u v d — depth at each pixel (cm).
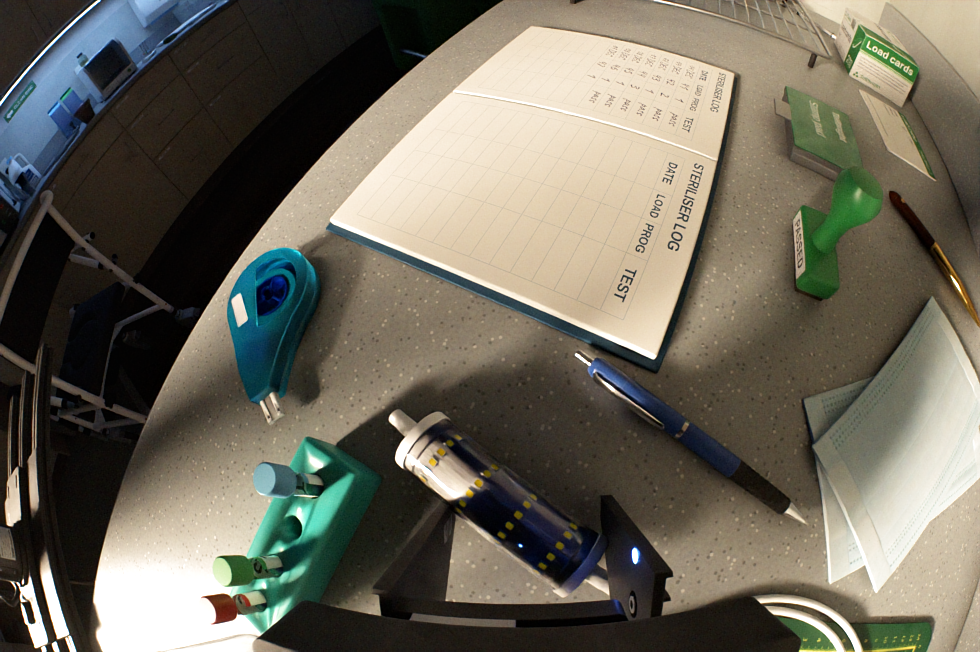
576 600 13.2
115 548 15.3
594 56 28.3
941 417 11.7
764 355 16.4
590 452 15.9
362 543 15.2
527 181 22.1
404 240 21.3
